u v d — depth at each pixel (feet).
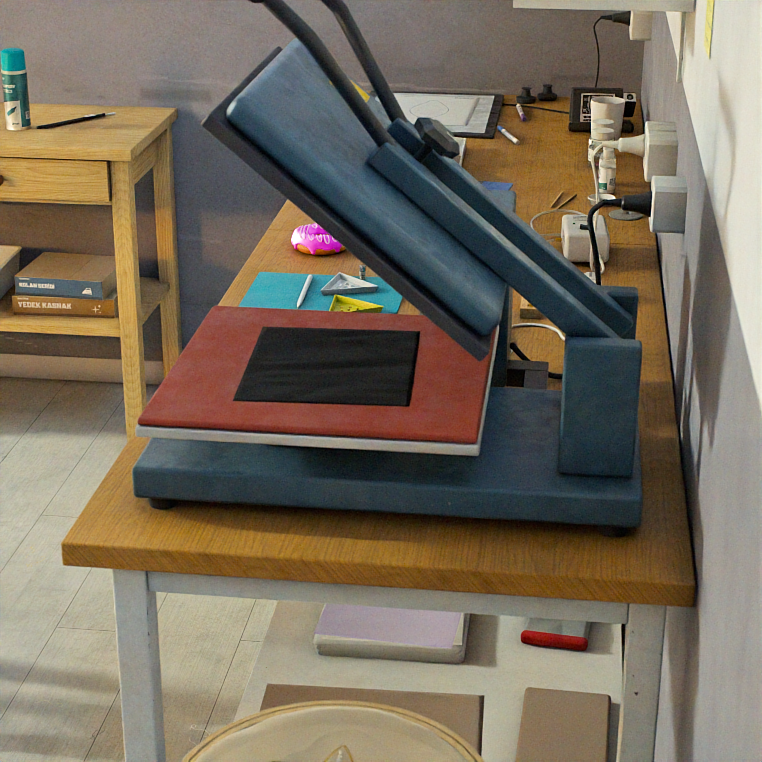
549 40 12.794
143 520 5.923
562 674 8.692
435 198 5.642
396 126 5.936
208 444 6.116
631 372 5.684
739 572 4.318
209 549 5.716
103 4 13.143
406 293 5.381
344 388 5.964
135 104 13.435
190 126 13.448
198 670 10.037
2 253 13.818
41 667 10.062
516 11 12.740
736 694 4.243
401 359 6.240
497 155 11.006
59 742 9.320
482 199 6.001
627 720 5.818
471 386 5.991
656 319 7.959
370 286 8.294
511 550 5.717
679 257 7.338
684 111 7.511
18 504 12.171
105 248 13.970
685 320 6.764
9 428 13.488
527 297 5.740
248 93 5.302
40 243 14.030
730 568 4.544
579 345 5.676
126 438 13.307
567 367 5.707
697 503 5.726
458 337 5.418
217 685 9.880
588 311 5.806
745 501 4.264
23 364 14.485
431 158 5.965
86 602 10.812
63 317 12.990
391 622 9.016
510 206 6.787
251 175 13.545
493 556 5.675
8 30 13.329
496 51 12.881
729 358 4.871
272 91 5.483
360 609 9.140
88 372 14.433
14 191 12.313
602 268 8.639
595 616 5.689
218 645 10.311
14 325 12.839
